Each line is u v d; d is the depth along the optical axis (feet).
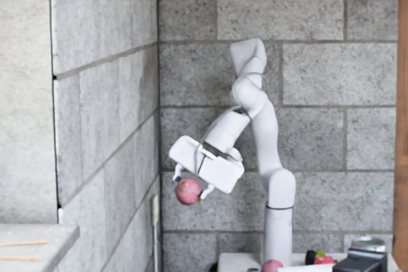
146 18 8.169
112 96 6.164
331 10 8.966
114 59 6.282
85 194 5.164
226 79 9.143
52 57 4.445
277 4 8.990
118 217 6.440
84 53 5.122
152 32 8.647
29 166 4.507
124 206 6.750
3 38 4.408
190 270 9.502
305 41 9.036
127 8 6.922
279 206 8.395
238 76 7.605
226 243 9.424
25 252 3.984
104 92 5.827
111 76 6.118
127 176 6.924
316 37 9.020
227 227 9.396
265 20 9.024
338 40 9.013
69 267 4.685
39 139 4.481
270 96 9.144
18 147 4.495
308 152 9.214
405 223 9.366
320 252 8.007
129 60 7.031
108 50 5.987
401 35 9.050
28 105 4.456
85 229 5.154
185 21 9.071
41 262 3.824
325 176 9.245
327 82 9.082
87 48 5.217
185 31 9.087
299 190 9.286
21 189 4.530
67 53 4.646
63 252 4.110
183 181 7.182
